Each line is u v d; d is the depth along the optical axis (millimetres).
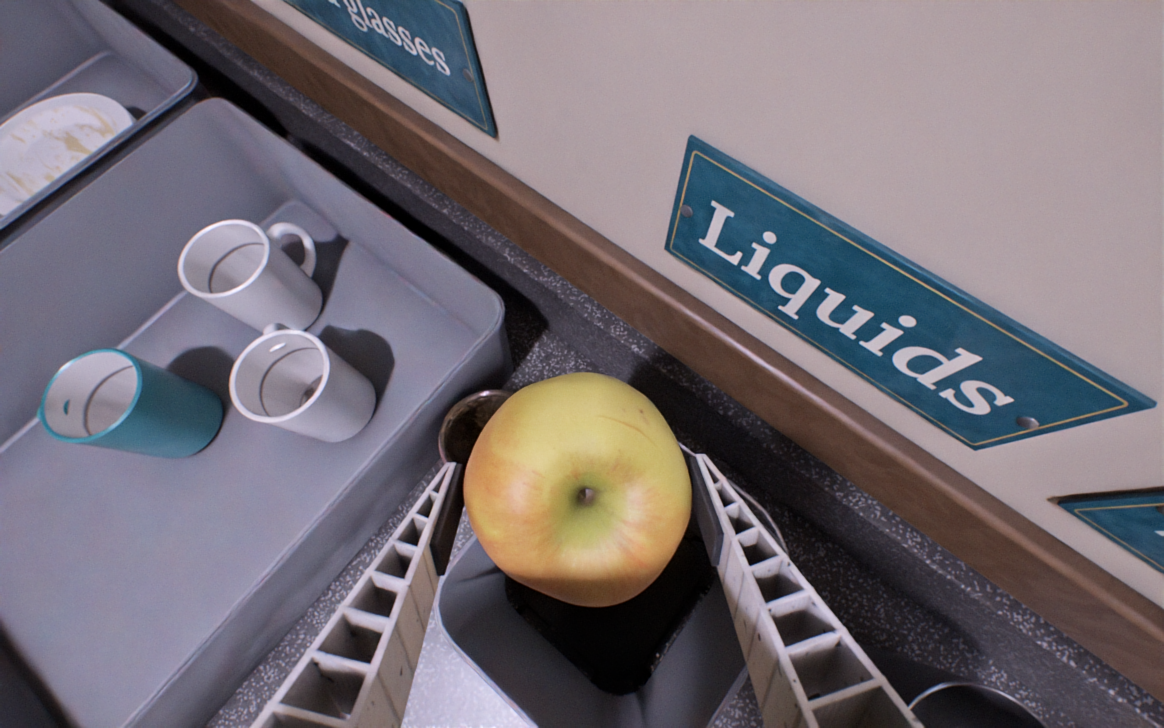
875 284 193
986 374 191
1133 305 142
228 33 460
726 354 299
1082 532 234
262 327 473
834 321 226
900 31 128
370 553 434
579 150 263
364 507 376
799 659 90
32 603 426
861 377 245
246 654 367
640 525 125
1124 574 237
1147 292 137
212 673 337
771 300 245
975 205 150
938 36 124
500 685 268
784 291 233
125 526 445
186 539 440
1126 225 128
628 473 125
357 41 323
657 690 338
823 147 168
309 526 318
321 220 551
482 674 269
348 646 100
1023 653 338
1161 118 109
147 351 503
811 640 89
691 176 214
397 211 535
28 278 418
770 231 208
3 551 441
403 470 396
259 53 445
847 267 195
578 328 433
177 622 417
